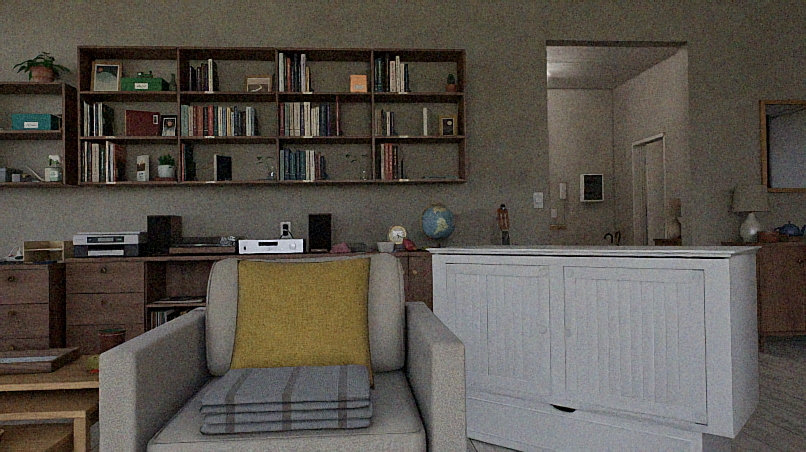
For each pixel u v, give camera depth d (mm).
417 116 4490
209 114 4122
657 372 2054
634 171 7692
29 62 4270
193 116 4111
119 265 3874
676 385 2015
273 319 1746
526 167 4552
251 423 1373
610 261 2153
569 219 8219
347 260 1897
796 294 4246
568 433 2293
